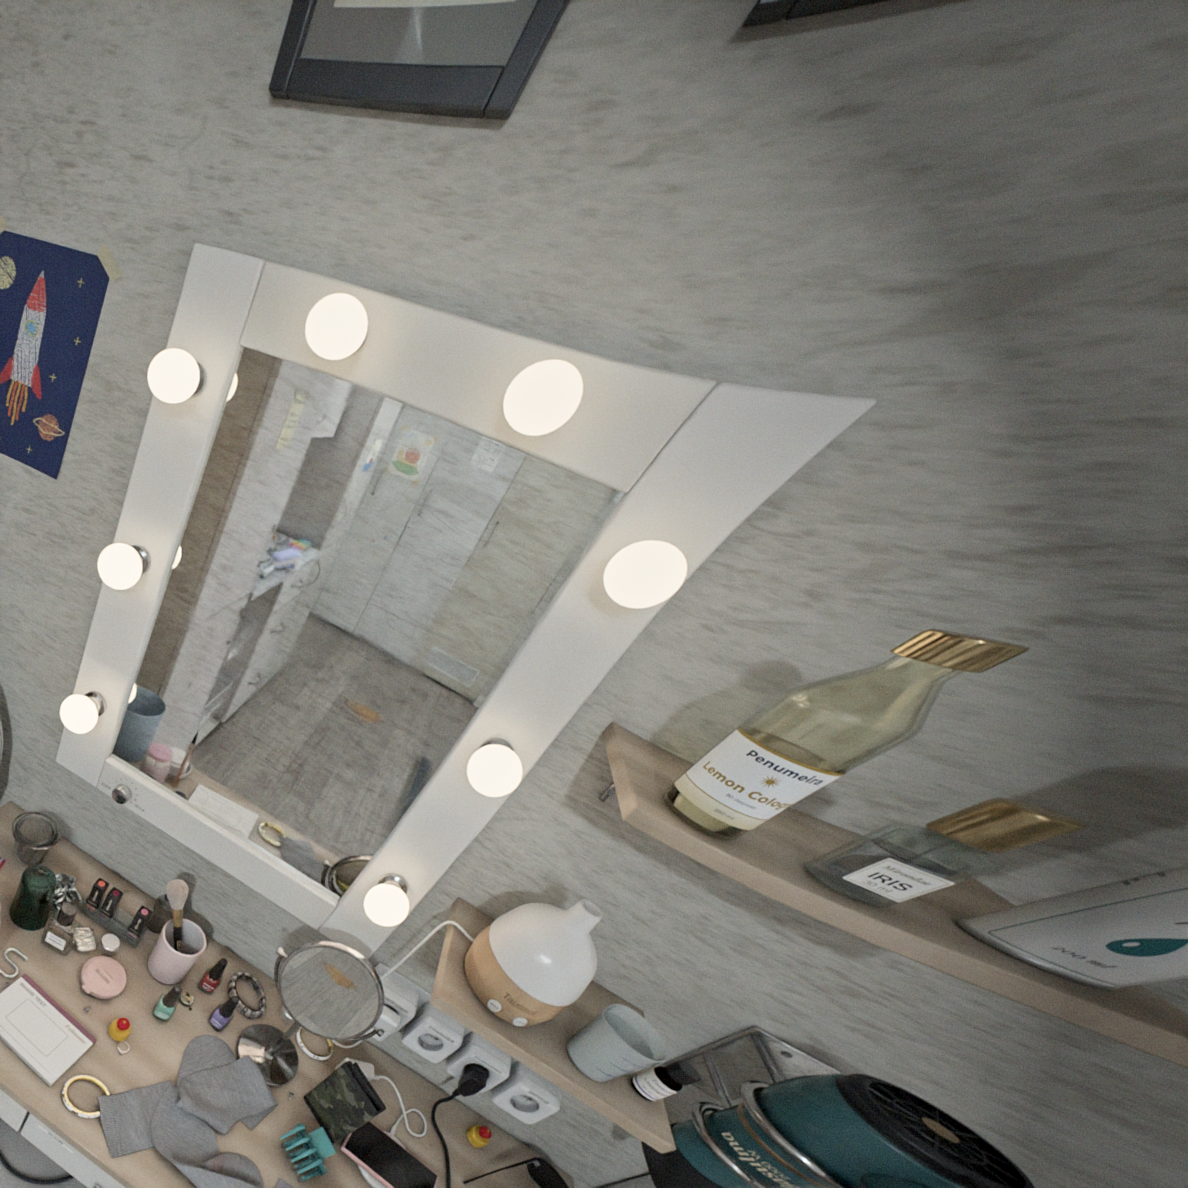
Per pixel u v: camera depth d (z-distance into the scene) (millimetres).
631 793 495
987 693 479
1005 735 484
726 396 452
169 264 668
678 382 461
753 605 515
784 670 523
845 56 410
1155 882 398
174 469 753
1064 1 384
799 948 608
